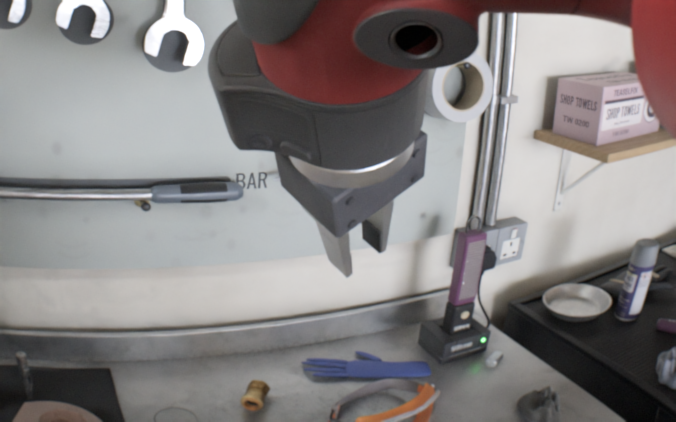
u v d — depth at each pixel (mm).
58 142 772
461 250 887
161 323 866
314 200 328
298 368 851
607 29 1153
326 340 941
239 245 870
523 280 1126
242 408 727
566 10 218
